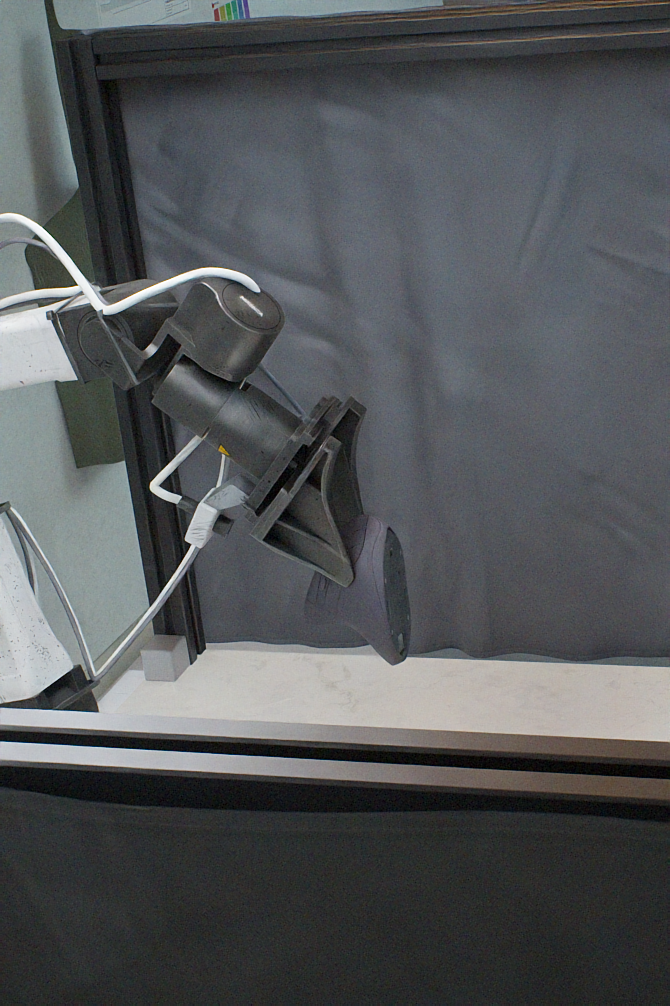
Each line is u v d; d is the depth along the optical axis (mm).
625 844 705
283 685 2380
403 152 2206
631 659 2765
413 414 2321
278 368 2343
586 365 2239
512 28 2074
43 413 4288
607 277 2197
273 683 2387
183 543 2429
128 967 776
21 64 4188
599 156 2153
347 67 2199
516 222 2194
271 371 2347
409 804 742
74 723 812
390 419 2321
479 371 2277
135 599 4650
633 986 724
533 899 725
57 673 1975
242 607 2479
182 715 2343
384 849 729
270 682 2390
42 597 4297
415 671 2372
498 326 2245
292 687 2373
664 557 2286
